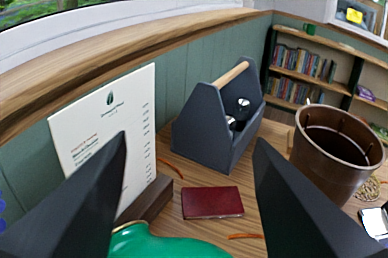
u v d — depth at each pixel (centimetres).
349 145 35.8
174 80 64.4
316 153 27.4
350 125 35.4
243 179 43.6
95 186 5.7
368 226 32.3
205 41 75.8
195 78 77.9
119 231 18.6
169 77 61.3
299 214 5.5
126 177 29.5
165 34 43.2
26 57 27.6
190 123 42.7
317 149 26.7
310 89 230.0
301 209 5.4
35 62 26.9
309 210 5.2
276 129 58.8
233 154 41.3
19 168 26.5
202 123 41.3
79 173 5.9
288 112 226.7
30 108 26.2
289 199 6.0
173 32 45.6
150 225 33.9
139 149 30.4
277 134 56.9
